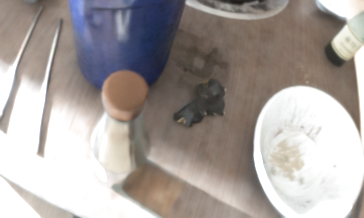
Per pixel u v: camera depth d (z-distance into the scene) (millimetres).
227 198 366
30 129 343
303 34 560
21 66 379
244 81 461
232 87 449
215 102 420
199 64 454
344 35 482
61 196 316
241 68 472
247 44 501
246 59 484
